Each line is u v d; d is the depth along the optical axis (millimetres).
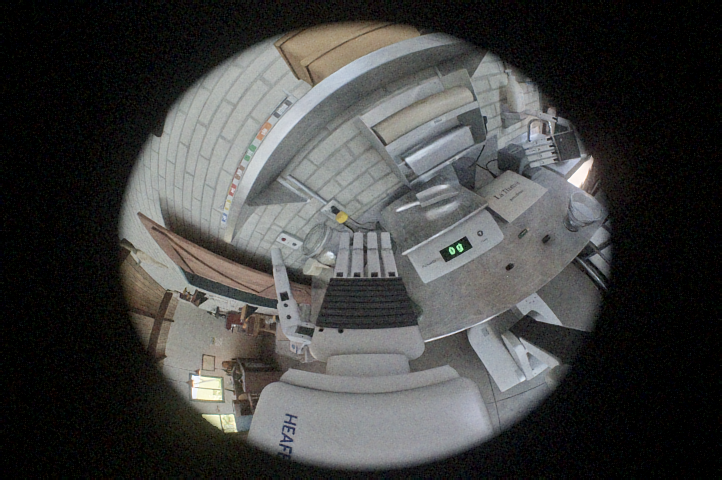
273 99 159
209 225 418
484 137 236
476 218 267
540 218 177
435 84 160
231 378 1032
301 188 445
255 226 524
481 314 219
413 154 331
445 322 268
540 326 145
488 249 266
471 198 273
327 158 375
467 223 280
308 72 72
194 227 379
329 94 97
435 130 312
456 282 303
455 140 277
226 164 261
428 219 340
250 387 927
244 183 174
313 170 397
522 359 160
